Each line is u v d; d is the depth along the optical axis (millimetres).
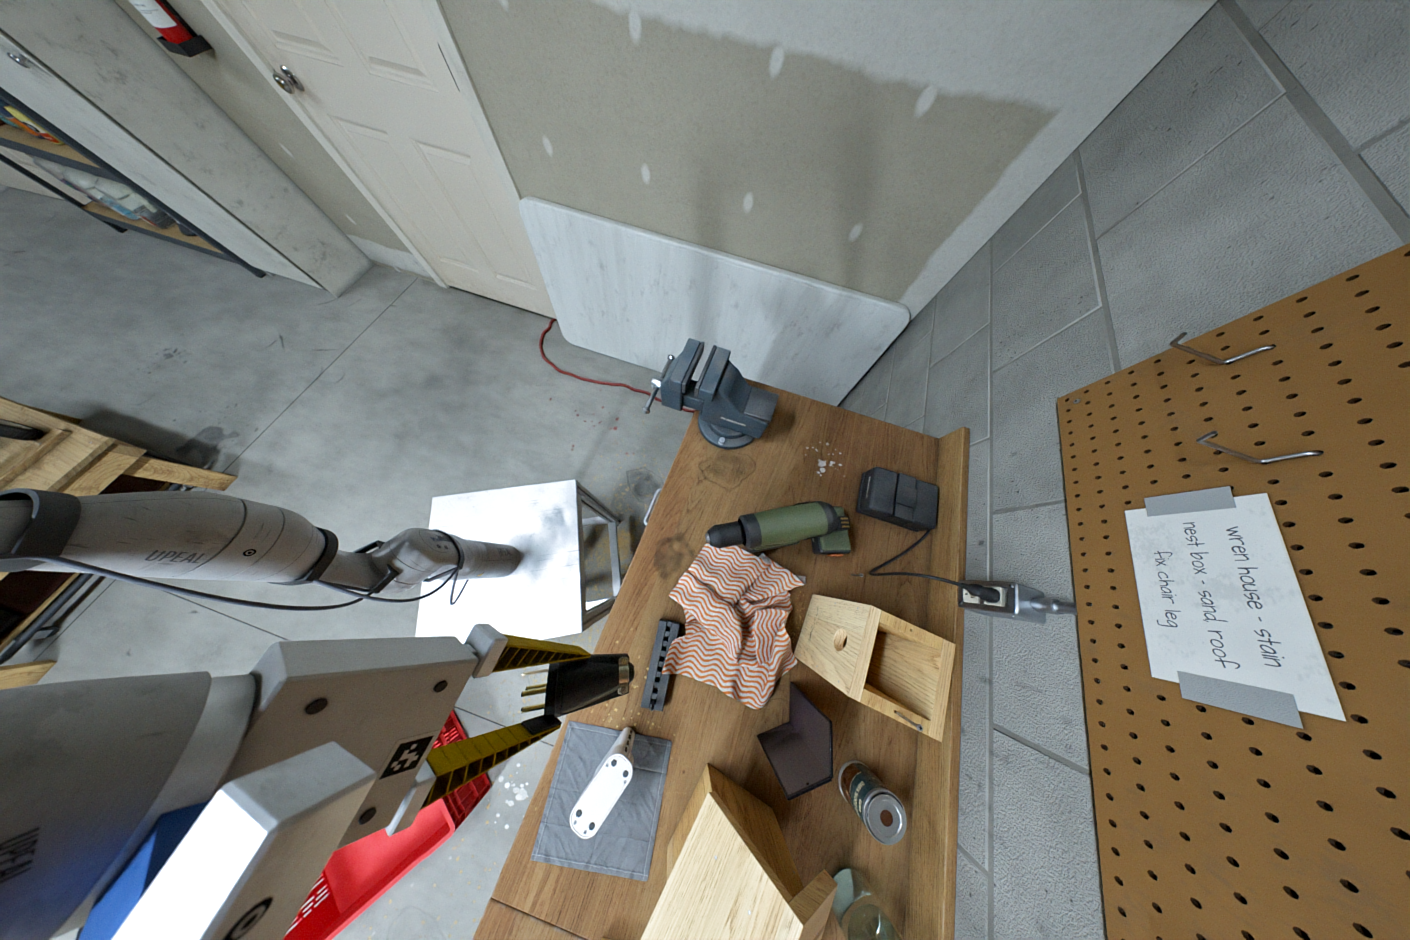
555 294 1613
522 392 1785
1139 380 431
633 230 1214
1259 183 402
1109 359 498
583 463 1655
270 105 1272
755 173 959
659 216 1172
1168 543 351
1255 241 387
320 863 85
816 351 1419
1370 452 261
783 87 781
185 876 71
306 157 1450
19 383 1617
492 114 1043
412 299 1973
